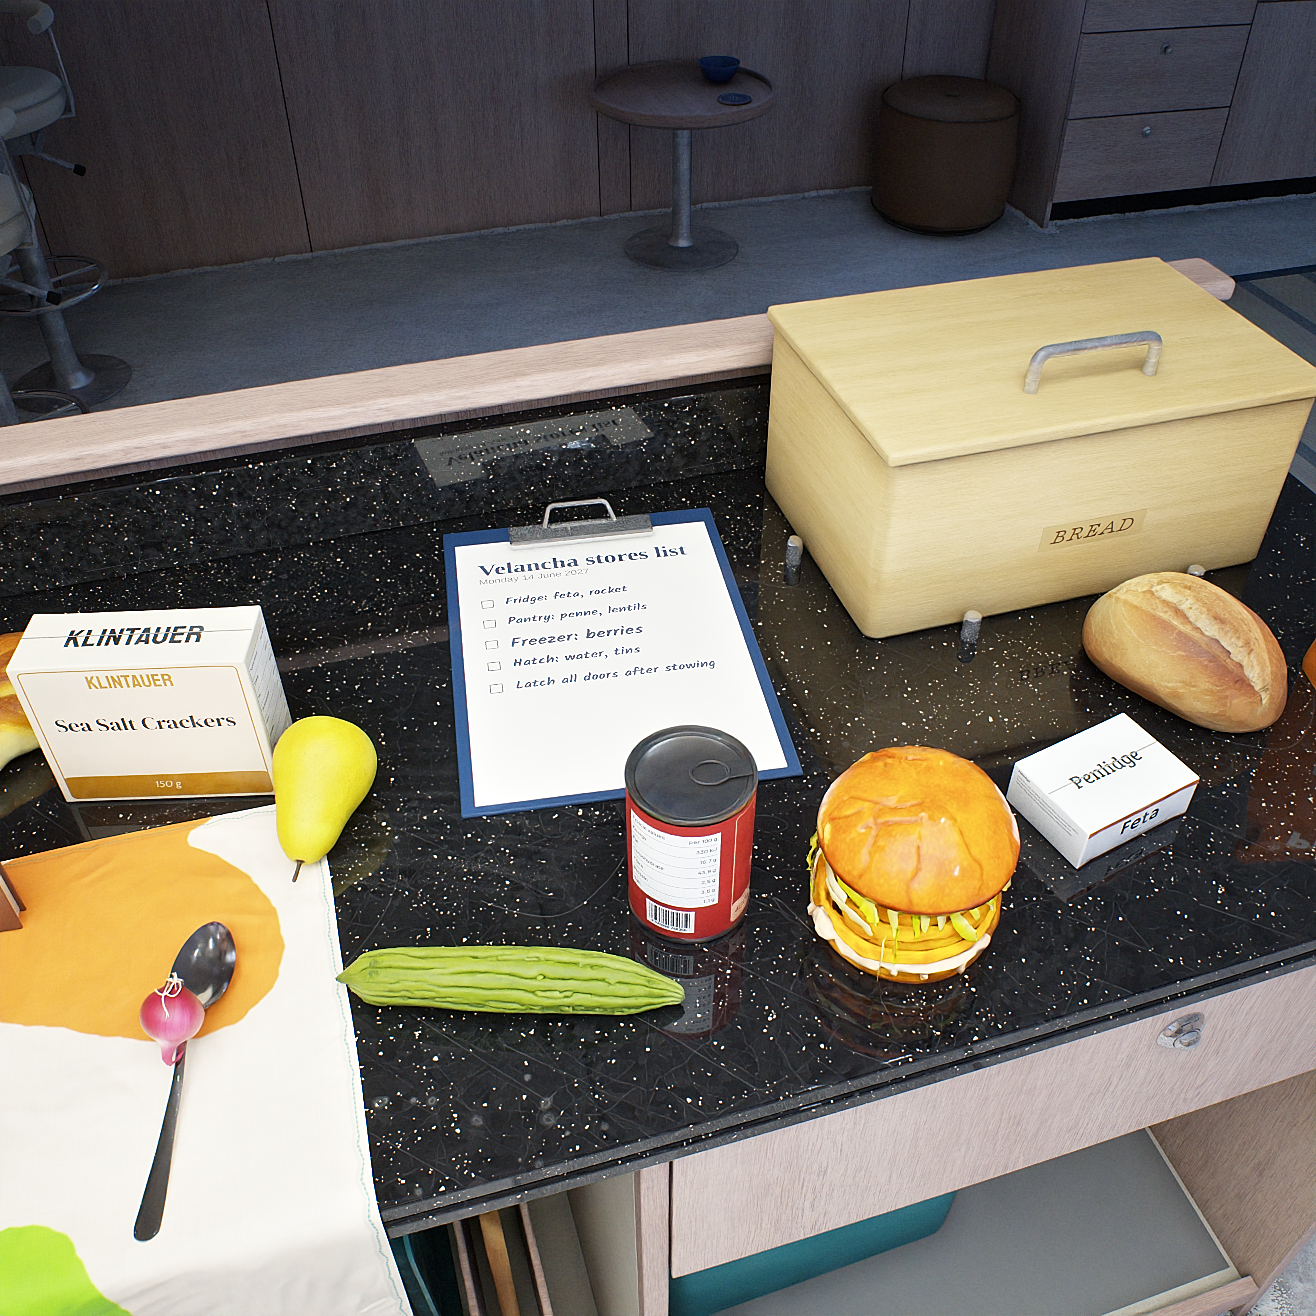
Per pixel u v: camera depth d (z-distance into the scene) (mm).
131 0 3118
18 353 3228
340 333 3285
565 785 823
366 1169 623
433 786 829
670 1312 1342
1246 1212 1342
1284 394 888
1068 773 787
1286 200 4021
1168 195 3909
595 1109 653
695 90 3391
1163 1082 844
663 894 707
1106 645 875
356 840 794
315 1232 605
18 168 3292
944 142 3546
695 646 929
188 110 3330
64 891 761
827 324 962
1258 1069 885
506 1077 667
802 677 910
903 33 3770
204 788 815
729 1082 664
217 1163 628
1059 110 3591
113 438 926
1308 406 912
